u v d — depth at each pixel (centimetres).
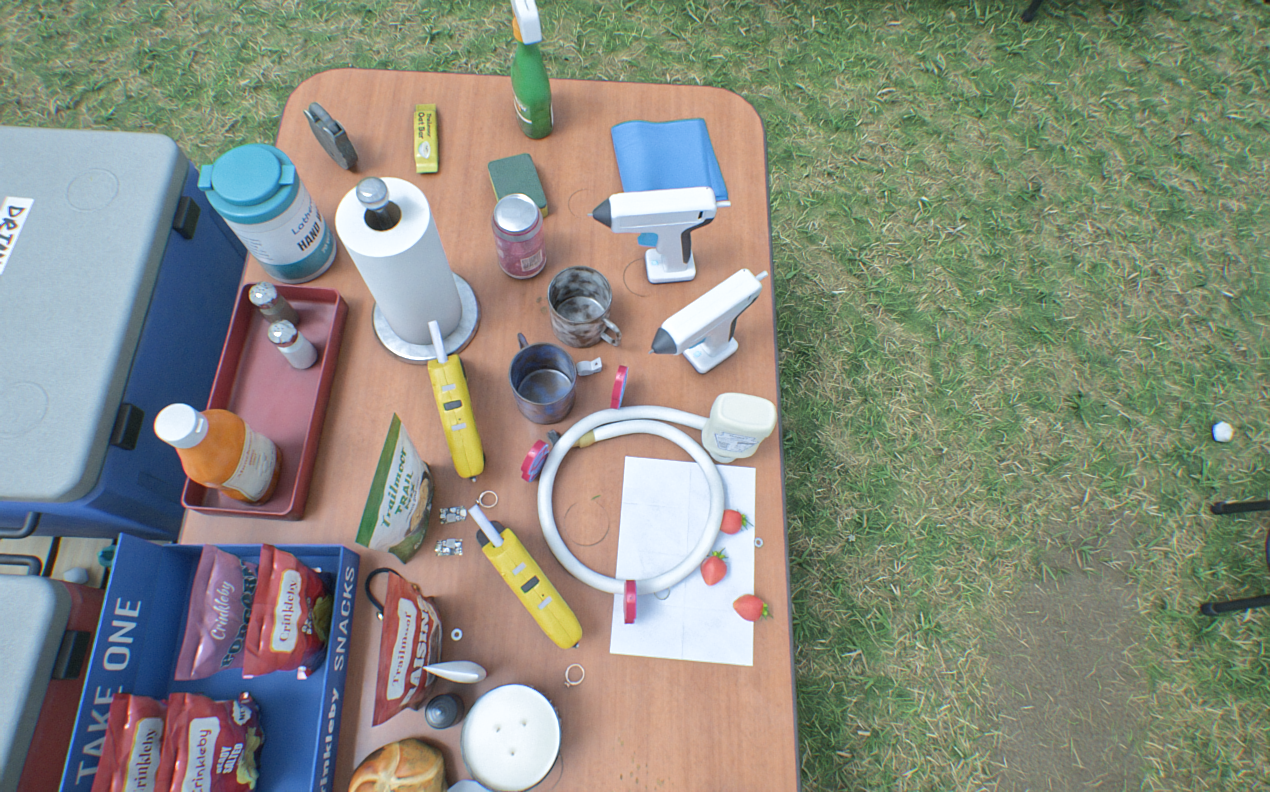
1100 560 165.9
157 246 110.6
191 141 199.1
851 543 166.0
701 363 98.0
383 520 76.0
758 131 114.3
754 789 81.6
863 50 218.7
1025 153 207.0
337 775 80.8
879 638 158.8
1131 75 218.7
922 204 199.7
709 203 89.3
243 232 90.3
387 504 76.9
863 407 177.9
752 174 111.3
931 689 155.5
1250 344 187.6
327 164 109.4
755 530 92.0
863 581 163.1
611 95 115.9
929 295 188.3
